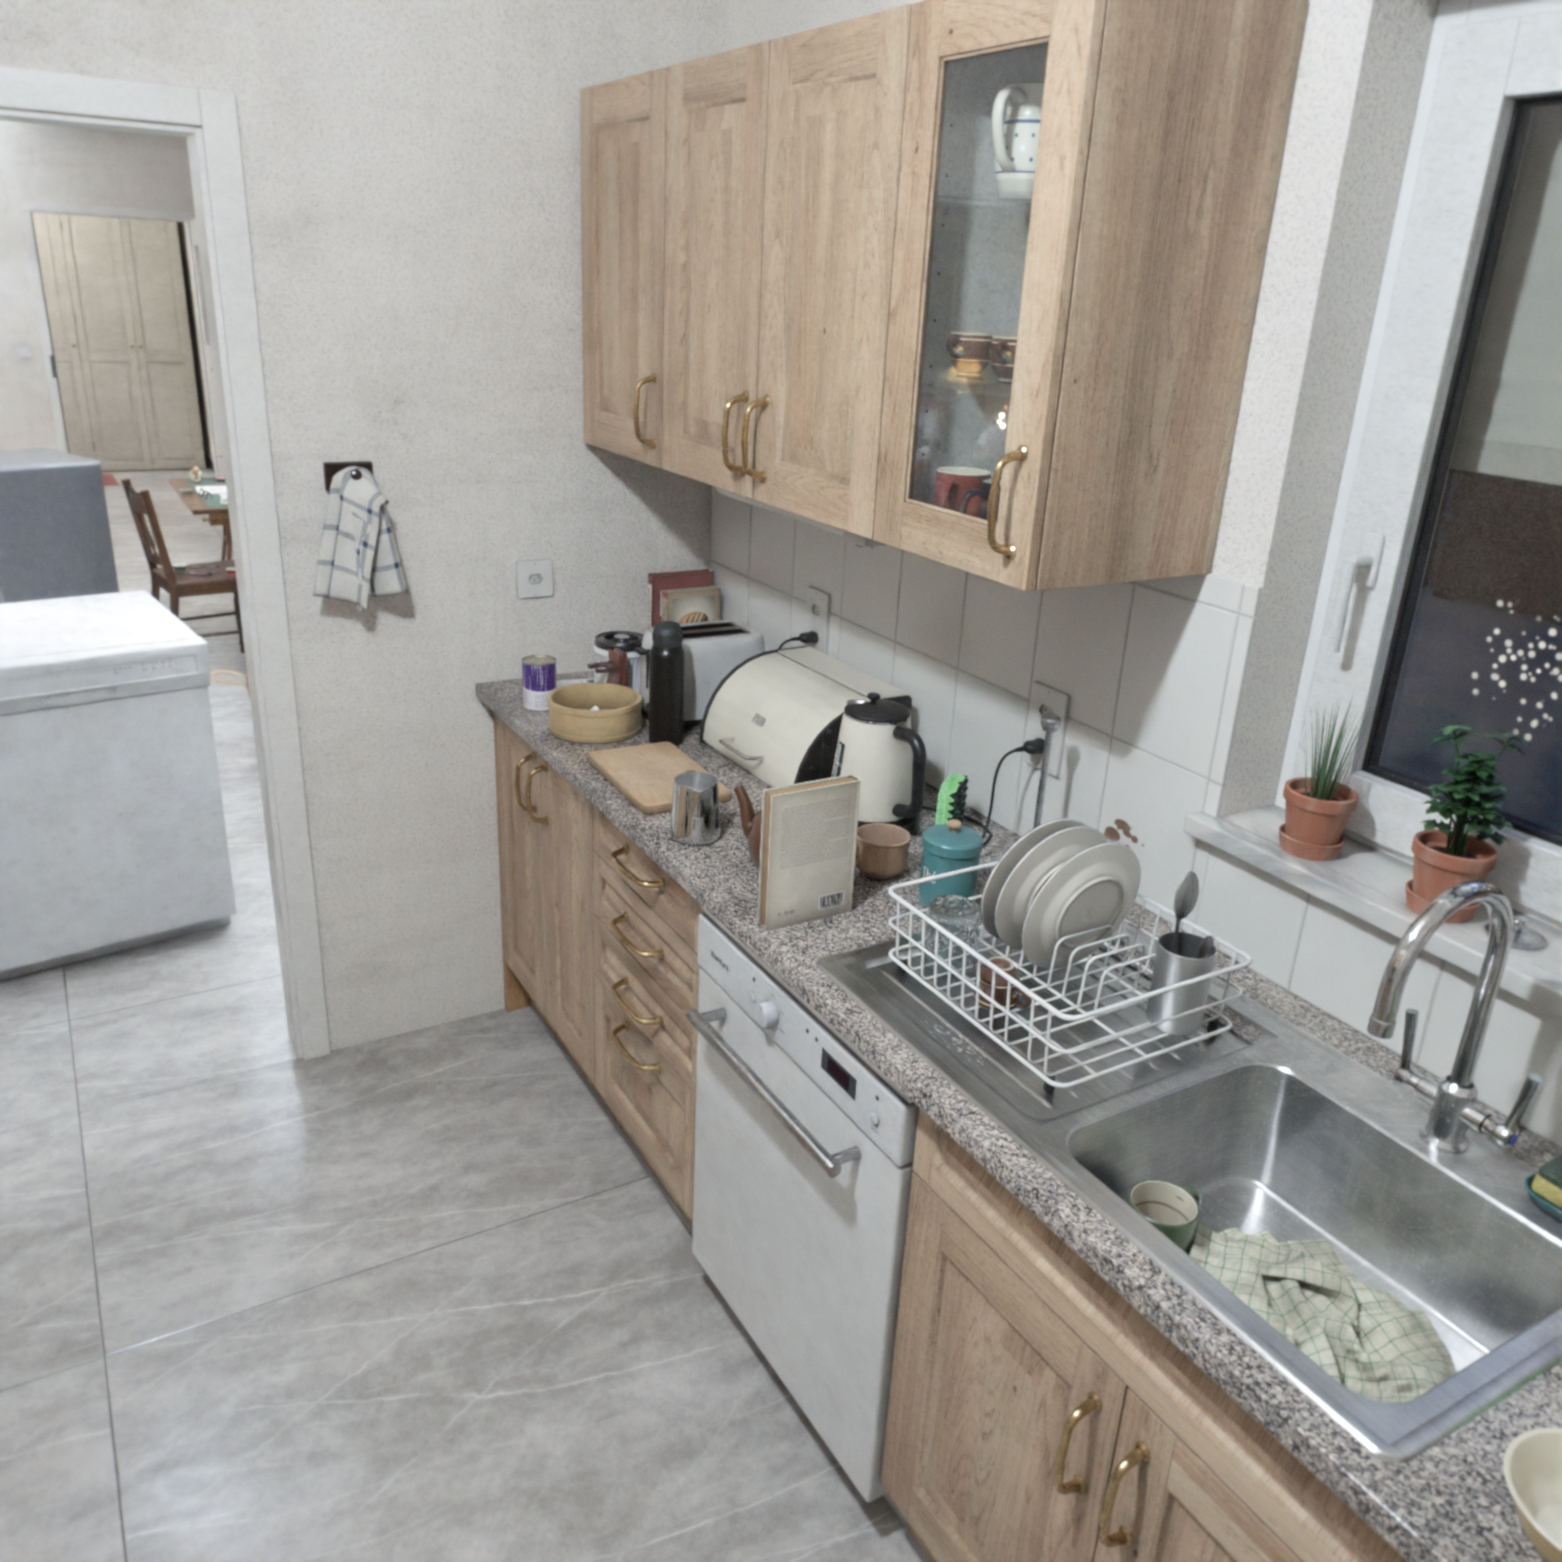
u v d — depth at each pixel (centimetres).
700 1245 232.1
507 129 258.9
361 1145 276.9
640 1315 235.4
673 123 228.7
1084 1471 144.1
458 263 262.9
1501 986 149.1
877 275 182.6
